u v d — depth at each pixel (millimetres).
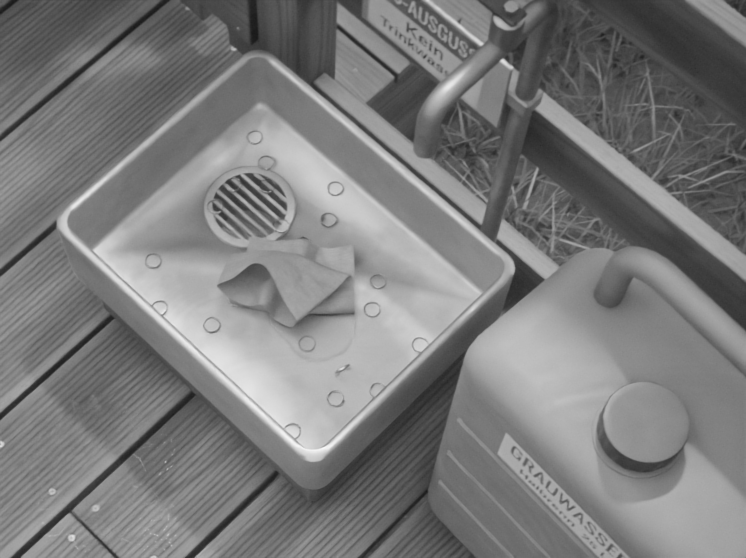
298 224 1640
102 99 1847
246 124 1682
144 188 1626
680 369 1205
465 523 1544
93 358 1729
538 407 1198
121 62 1865
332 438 1454
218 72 1860
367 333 1596
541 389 1199
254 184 1654
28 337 1739
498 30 1138
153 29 1881
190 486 1676
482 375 1218
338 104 1724
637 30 1183
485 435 1293
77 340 1738
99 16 1886
